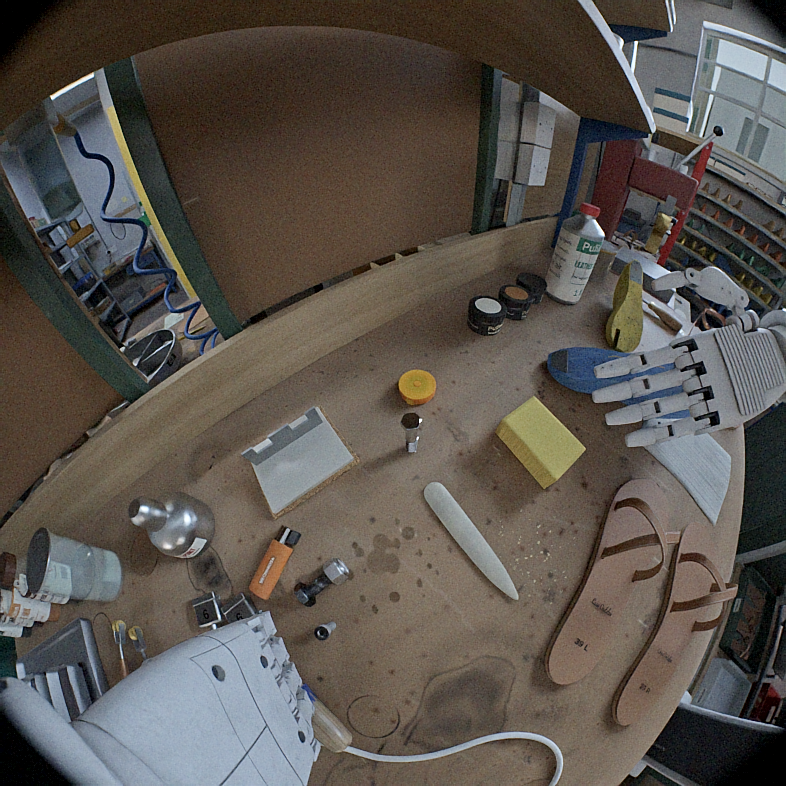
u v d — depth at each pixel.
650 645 0.103
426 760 0.077
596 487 0.233
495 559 0.197
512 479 0.252
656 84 0.714
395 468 0.270
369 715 0.111
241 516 0.233
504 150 0.386
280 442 0.267
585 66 0.121
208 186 0.197
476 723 0.100
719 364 0.102
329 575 0.183
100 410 0.226
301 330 0.328
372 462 0.275
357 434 0.299
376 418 0.312
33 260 0.078
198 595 0.170
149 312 2.558
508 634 0.154
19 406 0.114
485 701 0.114
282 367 0.343
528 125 0.313
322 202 0.305
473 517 0.231
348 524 0.232
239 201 0.234
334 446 0.278
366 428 0.303
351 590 0.190
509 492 0.244
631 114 0.207
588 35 0.065
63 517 0.157
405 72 0.216
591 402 0.307
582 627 0.139
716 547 0.142
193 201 0.196
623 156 0.444
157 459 0.264
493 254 0.508
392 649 0.154
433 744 0.089
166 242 1.128
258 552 0.209
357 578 0.198
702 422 0.109
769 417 0.599
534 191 0.583
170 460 0.274
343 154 0.271
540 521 0.220
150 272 0.237
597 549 0.185
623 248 0.702
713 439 0.234
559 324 0.416
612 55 0.078
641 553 0.169
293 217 0.294
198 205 0.203
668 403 0.130
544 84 0.220
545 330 0.407
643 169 0.417
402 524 0.231
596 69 0.118
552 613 0.159
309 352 0.361
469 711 0.109
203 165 0.177
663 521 0.182
